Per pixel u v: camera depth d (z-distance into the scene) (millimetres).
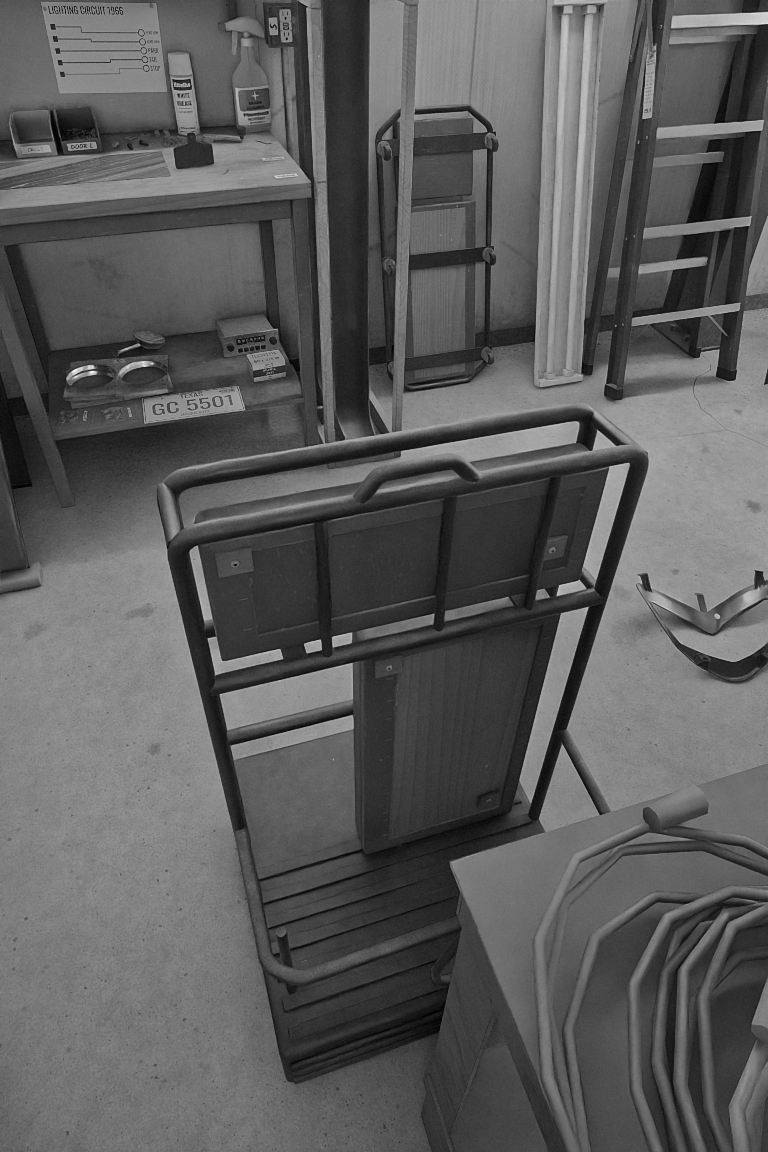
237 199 1924
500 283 3049
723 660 1928
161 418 2301
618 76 2652
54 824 1617
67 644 1986
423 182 2586
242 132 2185
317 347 2819
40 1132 1228
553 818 1640
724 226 2678
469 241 2728
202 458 2605
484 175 2734
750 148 2621
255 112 2262
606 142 2796
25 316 2580
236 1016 1354
